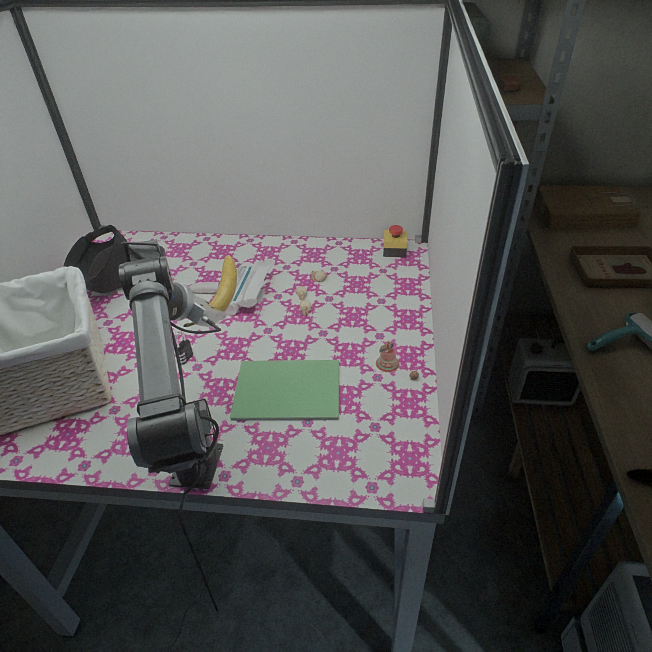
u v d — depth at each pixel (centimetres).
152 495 99.6
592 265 157.2
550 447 183.9
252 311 138.1
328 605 167.3
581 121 184.0
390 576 173.5
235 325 134.0
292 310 137.9
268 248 161.3
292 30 128.3
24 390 104.2
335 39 128.6
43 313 120.8
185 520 190.8
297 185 154.8
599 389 121.6
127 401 115.6
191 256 159.1
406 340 127.7
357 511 95.5
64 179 154.8
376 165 148.2
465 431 77.5
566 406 196.8
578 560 129.9
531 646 157.3
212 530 187.6
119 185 161.4
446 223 112.8
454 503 192.6
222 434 107.9
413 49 128.2
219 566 177.8
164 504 103.4
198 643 160.5
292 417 109.7
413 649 157.4
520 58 172.0
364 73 132.8
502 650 156.7
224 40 131.5
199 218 165.9
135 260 86.8
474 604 166.4
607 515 115.9
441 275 117.5
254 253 159.3
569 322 139.6
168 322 76.2
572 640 147.4
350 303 139.4
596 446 183.7
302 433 107.4
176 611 167.6
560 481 173.8
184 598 170.4
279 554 180.2
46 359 101.8
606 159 191.7
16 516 194.6
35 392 105.8
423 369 120.1
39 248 145.1
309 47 130.4
